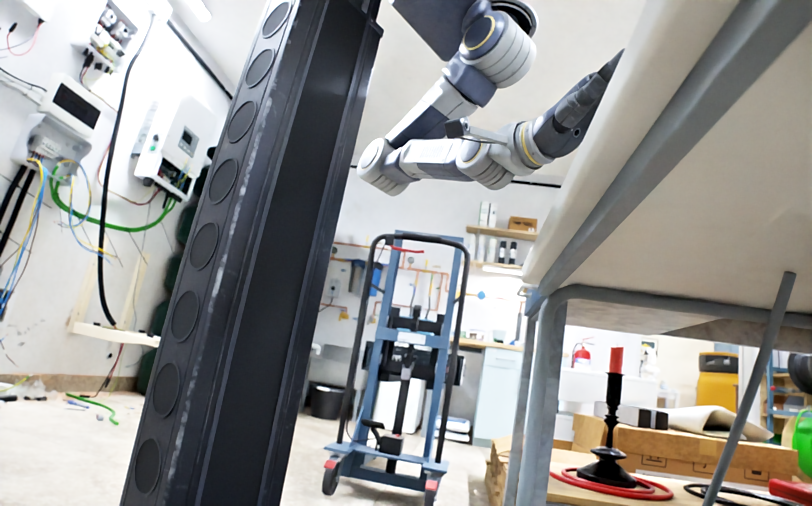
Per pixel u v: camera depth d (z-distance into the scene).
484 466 2.536
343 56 0.648
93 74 2.296
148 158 2.619
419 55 2.945
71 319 2.366
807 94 0.230
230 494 0.489
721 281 0.597
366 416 1.767
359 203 4.466
